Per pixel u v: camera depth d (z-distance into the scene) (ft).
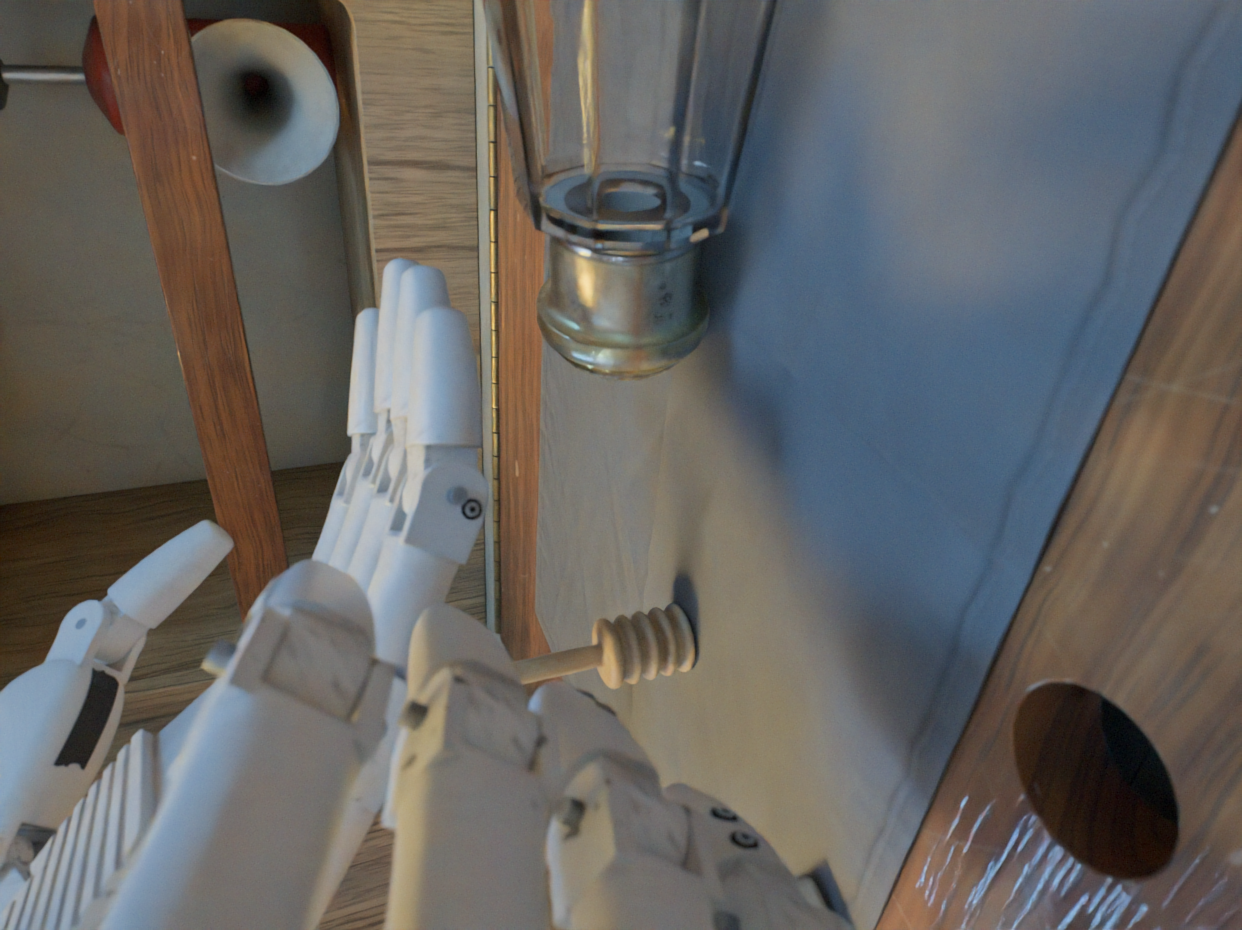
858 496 0.523
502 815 0.249
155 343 2.137
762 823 0.715
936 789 0.491
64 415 2.151
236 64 1.397
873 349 0.489
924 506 0.465
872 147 0.467
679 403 0.759
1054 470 0.378
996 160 0.386
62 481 2.241
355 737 0.240
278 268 2.147
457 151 1.381
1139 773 0.687
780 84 0.540
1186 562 0.331
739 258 0.620
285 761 0.216
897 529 0.489
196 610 1.948
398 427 0.529
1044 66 0.355
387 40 1.258
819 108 0.507
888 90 0.449
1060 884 0.416
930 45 0.416
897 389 0.473
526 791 0.265
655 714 0.937
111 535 2.145
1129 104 0.322
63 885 0.428
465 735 0.282
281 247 2.122
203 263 1.289
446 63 1.304
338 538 0.574
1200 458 0.320
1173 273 0.320
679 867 0.284
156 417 2.239
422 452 0.455
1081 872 0.402
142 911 0.167
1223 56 0.289
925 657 0.482
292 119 1.460
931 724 0.486
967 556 0.439
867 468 0.511
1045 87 0.356
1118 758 0.704
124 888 0.178
